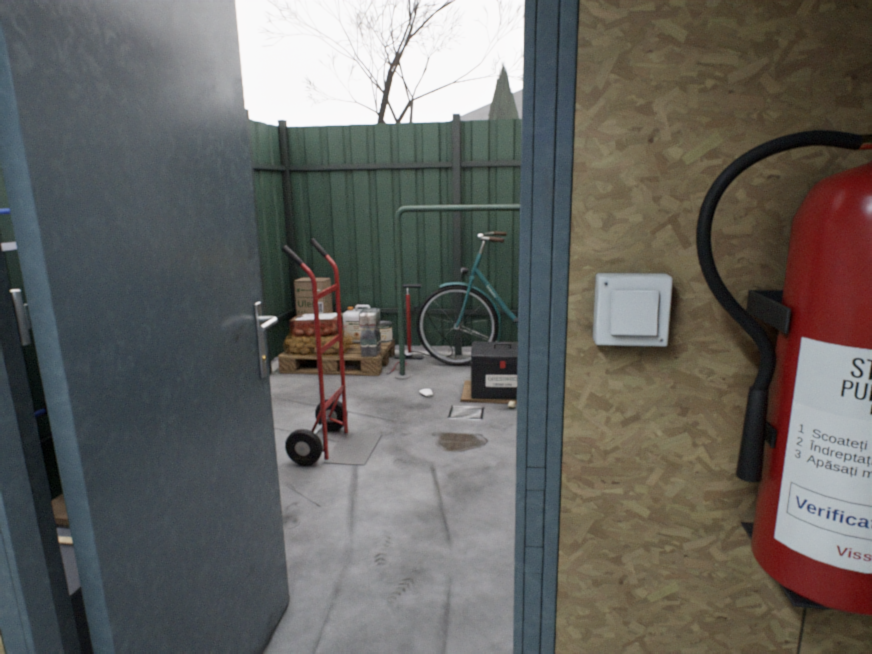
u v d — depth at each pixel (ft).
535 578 2.545
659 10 1.957
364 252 15.856
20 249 2.967
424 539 7.627
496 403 12.373
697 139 2.034
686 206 2.092
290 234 15.890
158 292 3.952
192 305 4.385
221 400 4.853
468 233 15.370
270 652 5.802
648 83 2.015
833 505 1.766
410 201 15.341
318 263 16.124
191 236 4.361
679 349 2.217
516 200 14.986
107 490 3.462
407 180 15.222
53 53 3.014
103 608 3.466
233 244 5.038
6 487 2.906
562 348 2.283
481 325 15.861
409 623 6.158
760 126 1.996
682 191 2.082
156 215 3.920
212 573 4.732
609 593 2.509
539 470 2.421
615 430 2.331
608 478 2.384
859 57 1.905
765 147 1.729
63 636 3.347
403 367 14.080
